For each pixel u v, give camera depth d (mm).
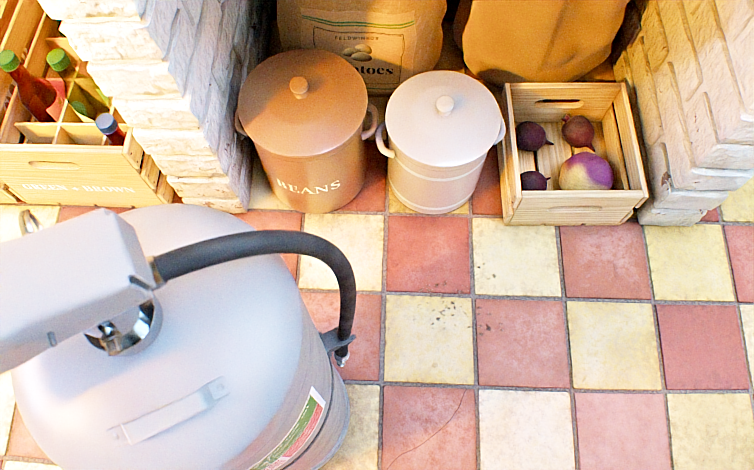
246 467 424
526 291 1000
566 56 1003
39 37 1078
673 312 979
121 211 1078
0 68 970
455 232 1046
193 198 1010
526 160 1086
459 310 990
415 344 969
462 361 957
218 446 347
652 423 910
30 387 354
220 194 980
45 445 350
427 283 1010
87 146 888
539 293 998
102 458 339
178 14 701
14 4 1039
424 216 1062
